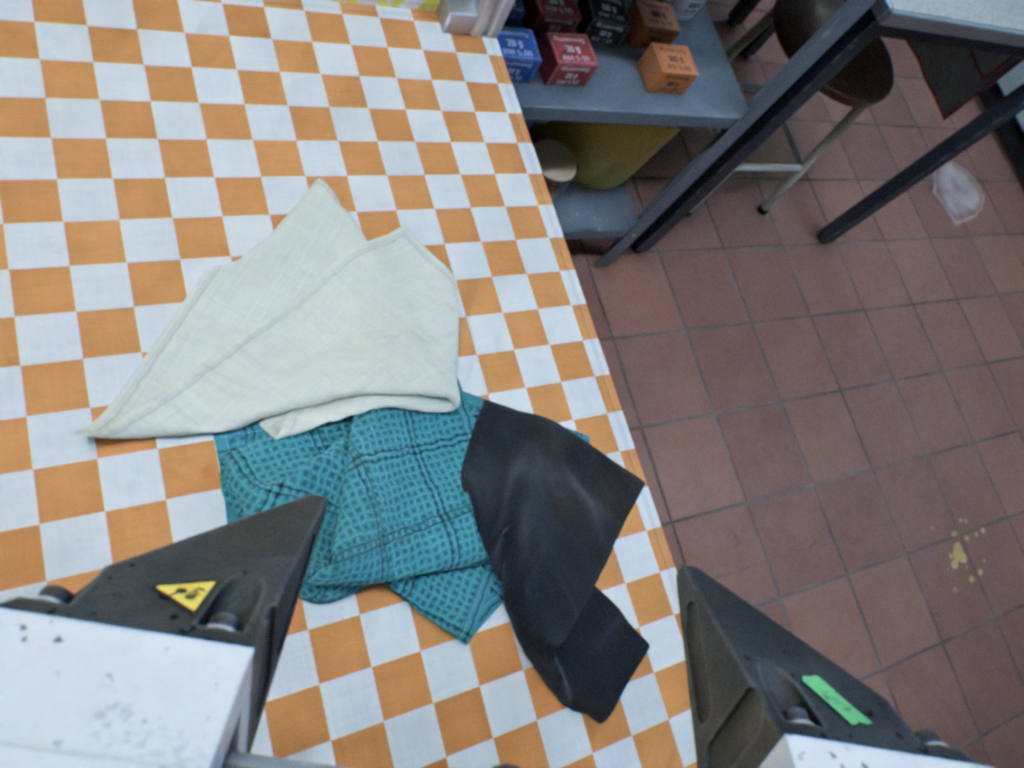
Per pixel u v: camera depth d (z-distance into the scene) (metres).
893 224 2.152
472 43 0.741
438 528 0.520
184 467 0.495
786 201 1.992
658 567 0.613
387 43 0.697
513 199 0.690
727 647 0.161
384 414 0.536
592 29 1.113
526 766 0.515
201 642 0.119
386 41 0.697
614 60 1.146
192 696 0.112
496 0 0.706
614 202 1.526
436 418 0.568
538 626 0.534
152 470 0.487
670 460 1.537
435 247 0.637
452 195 0.664
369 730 0.483
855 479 1.729
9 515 0.447
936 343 2.033
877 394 1.864
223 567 0.144
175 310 0.530
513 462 0.577
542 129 1.464
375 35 0.694
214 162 0.583
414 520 0.515
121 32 0.590
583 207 1.487
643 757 0.550
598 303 1.608
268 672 0.148
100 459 0.477
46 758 0.099
